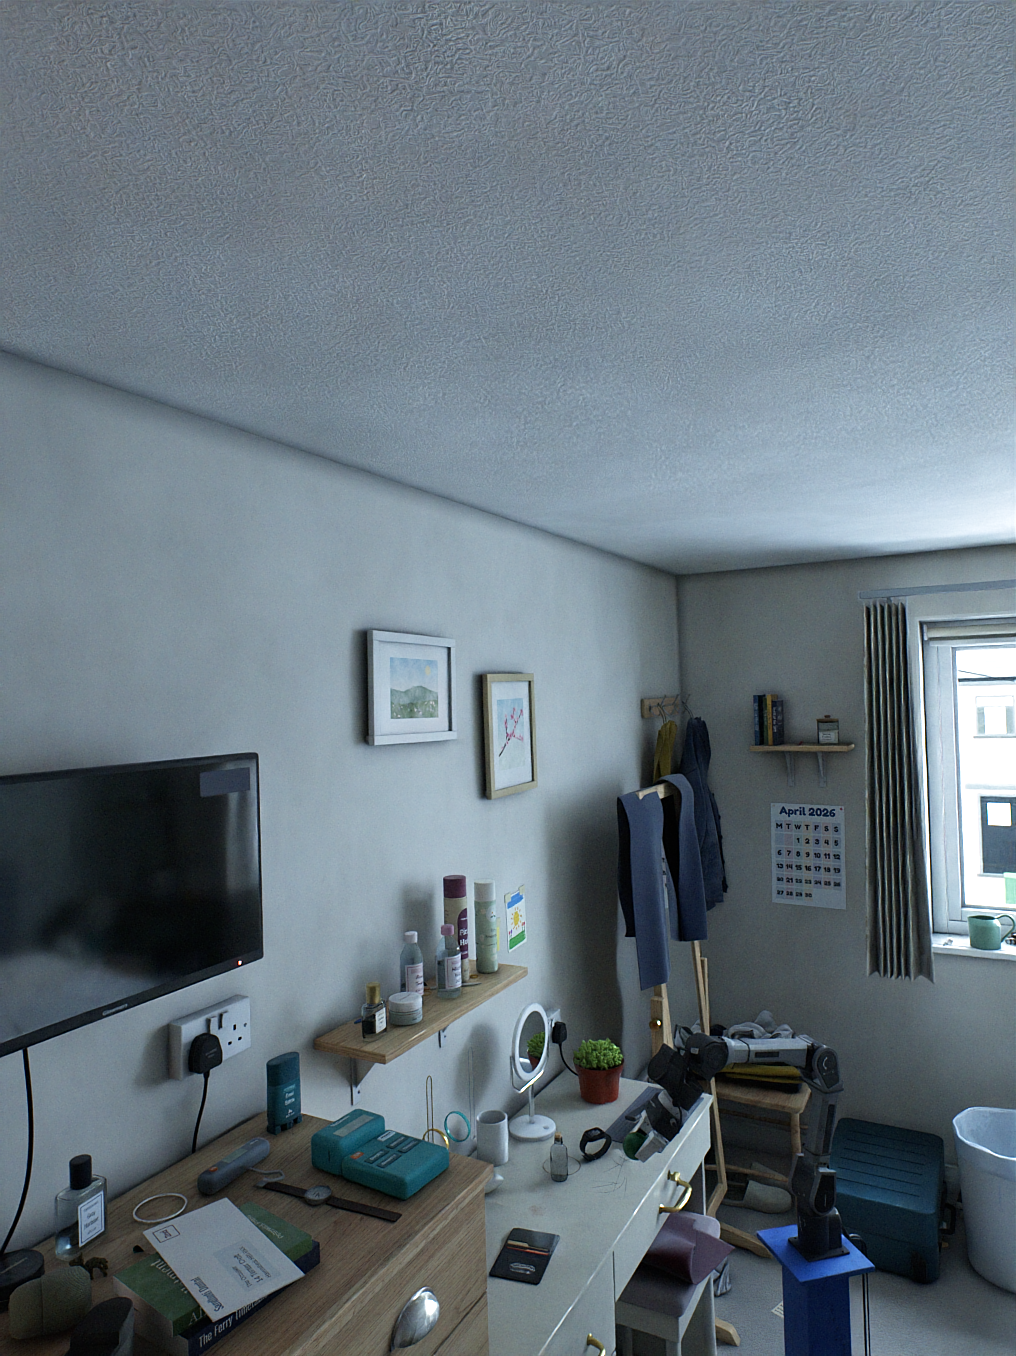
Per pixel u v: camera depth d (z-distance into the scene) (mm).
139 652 1368
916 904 3156
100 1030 1287
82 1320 941
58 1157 1223
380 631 1859
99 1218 1175
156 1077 1368
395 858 1928
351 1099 1772
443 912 2086
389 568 1946
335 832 1757
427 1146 1340
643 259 994
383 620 1920
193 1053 1384
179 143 764
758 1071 3099
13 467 1201
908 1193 2839
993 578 3167
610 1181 1991
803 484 2122
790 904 3508
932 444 1801
